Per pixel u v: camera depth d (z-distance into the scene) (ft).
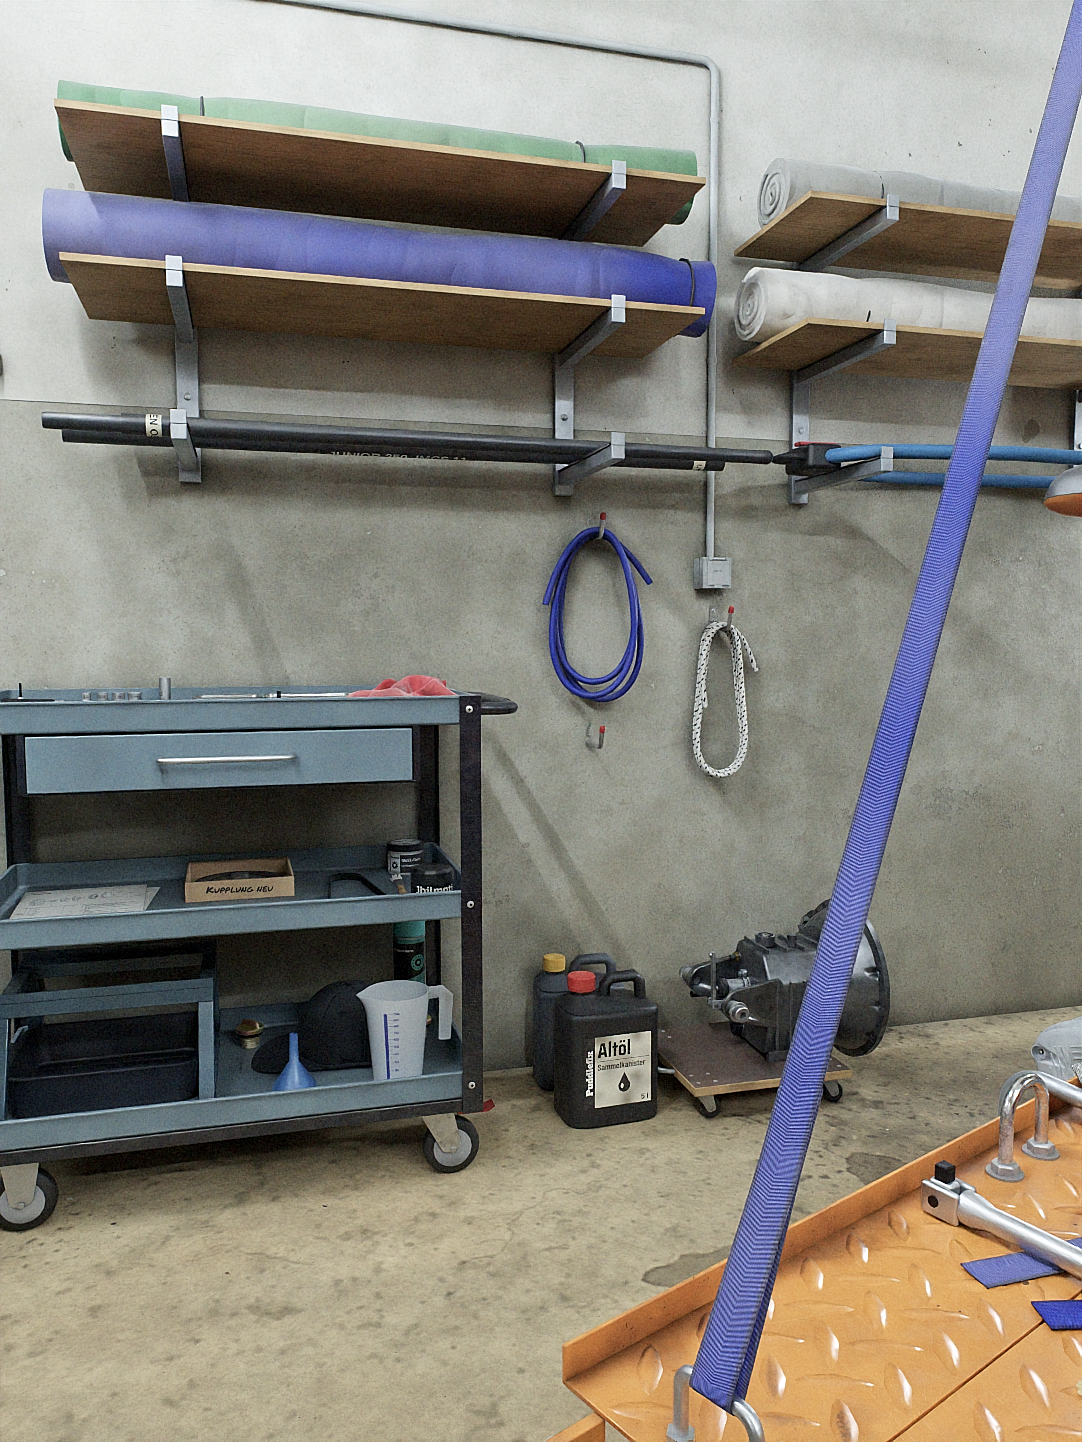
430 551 7.336
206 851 7.099
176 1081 5.992
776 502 7.990
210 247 6.060
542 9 7.247
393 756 5.839
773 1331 2.022
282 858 7.080
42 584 6.710
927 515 8.337
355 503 7.178
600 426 7.582
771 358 7.547
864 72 7.904
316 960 7.348
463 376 7.299
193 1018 6.754
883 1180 2.463
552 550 7.564
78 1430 4.240
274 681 7.129
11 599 6.670
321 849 7.207
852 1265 2.234
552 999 7.331
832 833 8.334
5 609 6.665
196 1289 5.155
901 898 8.546
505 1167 6.337
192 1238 5.593
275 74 6.834
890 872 8.500
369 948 7.439
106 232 5.910
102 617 6.817
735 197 7.715
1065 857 8.936
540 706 7.630
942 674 8.485
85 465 6.722
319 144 5.927
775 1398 1.840
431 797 7.407
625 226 7.117
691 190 6.544
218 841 7.114
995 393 2.132
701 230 7.666
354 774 5.790
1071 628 8.774
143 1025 6.690
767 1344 1.983
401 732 5.840
